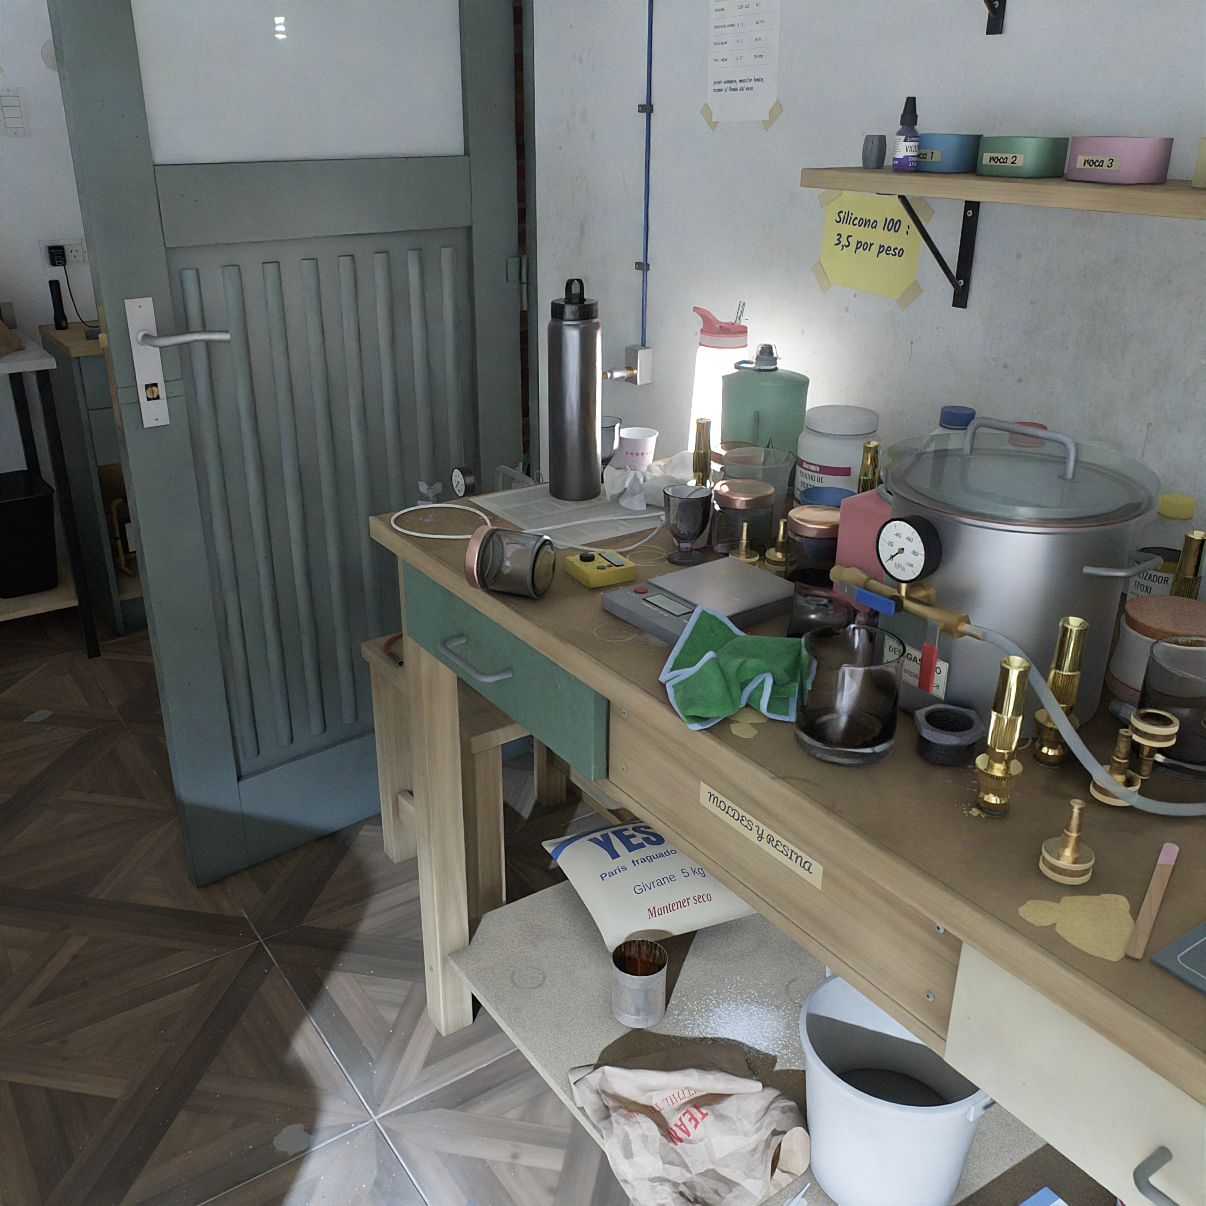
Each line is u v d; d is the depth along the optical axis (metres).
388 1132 1.679
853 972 0.963
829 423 1.487
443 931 1.773
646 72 1.809
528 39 2.051
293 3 1.817
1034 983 0.766
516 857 2.291
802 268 1.627
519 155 4.169
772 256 1.670
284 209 1.890
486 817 1.893
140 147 1.720
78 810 2.437
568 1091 1.545
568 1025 1.655
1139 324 1.239
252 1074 1.778
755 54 1.609
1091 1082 0.756
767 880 1.034
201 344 1.877
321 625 2.199
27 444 3.231
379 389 2.125
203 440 1.935
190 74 1.751
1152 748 0.934
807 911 0.996
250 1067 1.791
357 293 2.038
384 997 1.932
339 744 2.297
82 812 2.430
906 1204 1.338
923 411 1.505
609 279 2.009
